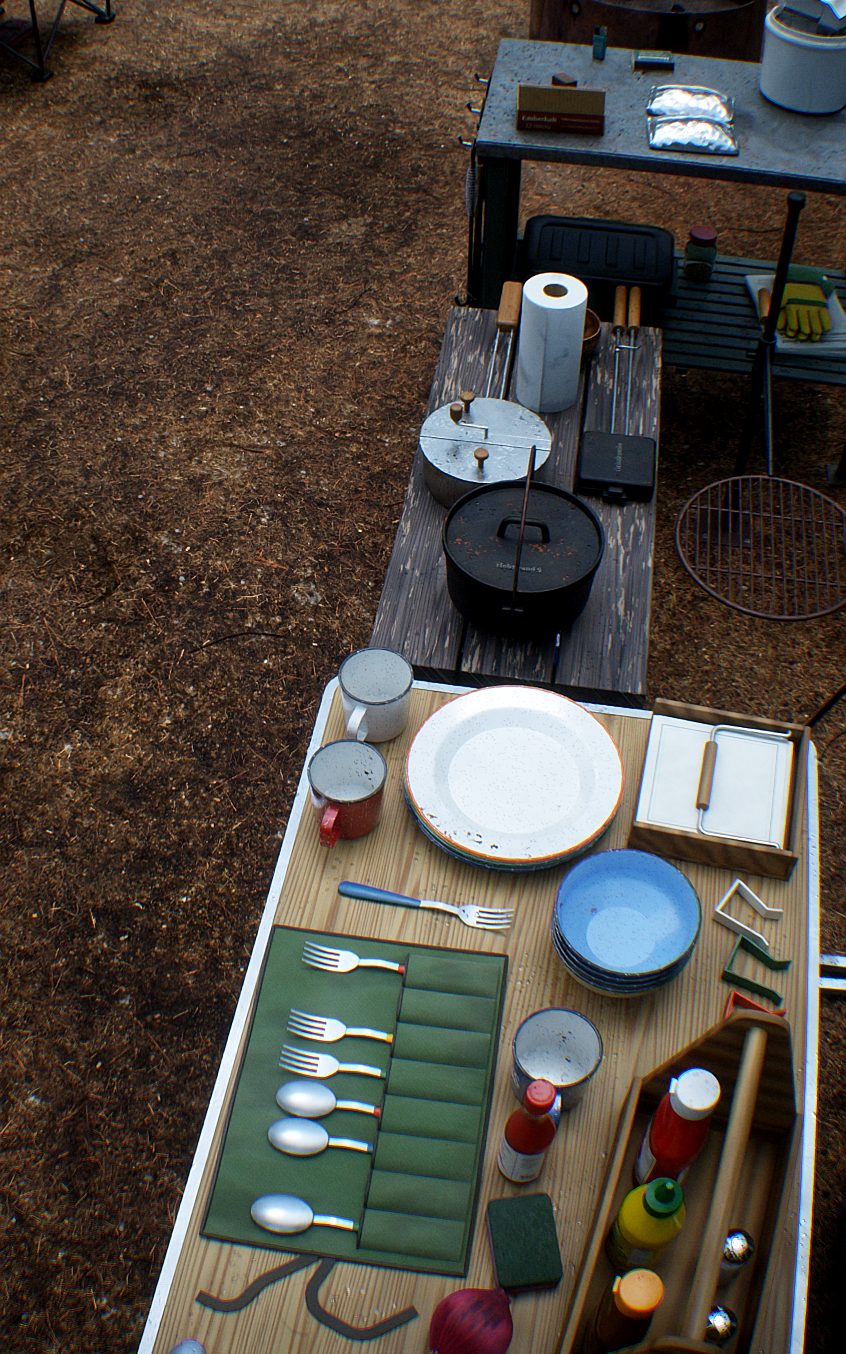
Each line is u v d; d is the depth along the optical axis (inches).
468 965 54.63
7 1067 80.88
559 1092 48.02
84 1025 82.89
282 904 57.85
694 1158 44.23
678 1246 45.39
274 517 115.38
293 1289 45.67
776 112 102.72
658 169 98.17
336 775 61.58
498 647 80.05
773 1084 44.72
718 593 83.06
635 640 79.79
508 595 75.62
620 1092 50.52
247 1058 52.56
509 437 87.97
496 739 62.25
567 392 94.29
